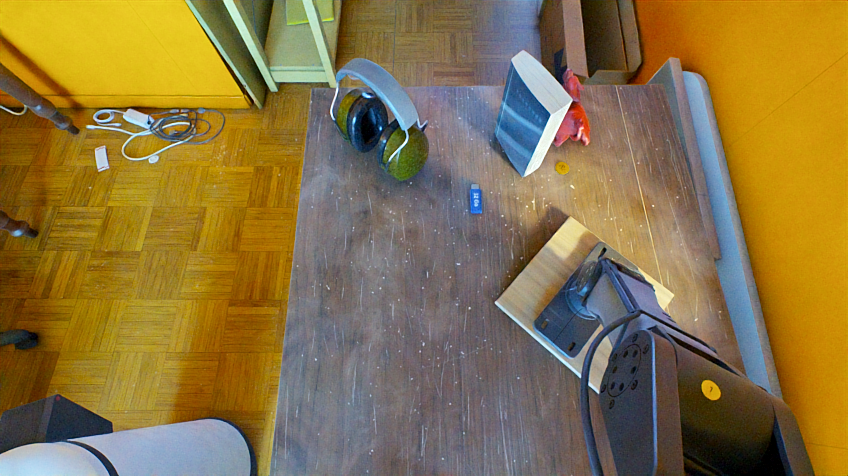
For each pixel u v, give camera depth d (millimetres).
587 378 242
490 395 576
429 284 635
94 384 1294
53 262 1441
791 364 625
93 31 1331
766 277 681
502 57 1786
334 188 696
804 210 618
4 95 1621
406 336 606
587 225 671
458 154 721
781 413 226
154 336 1348
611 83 1216
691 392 226
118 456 758
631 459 200
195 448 978
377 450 551
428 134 736
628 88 775
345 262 648
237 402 1275
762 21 722
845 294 550
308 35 1669
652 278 627
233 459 1109
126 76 1524
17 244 1466
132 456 786
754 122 727
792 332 626
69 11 1261
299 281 636
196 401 1276
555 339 582
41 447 699
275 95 1709
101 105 1670
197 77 1527
